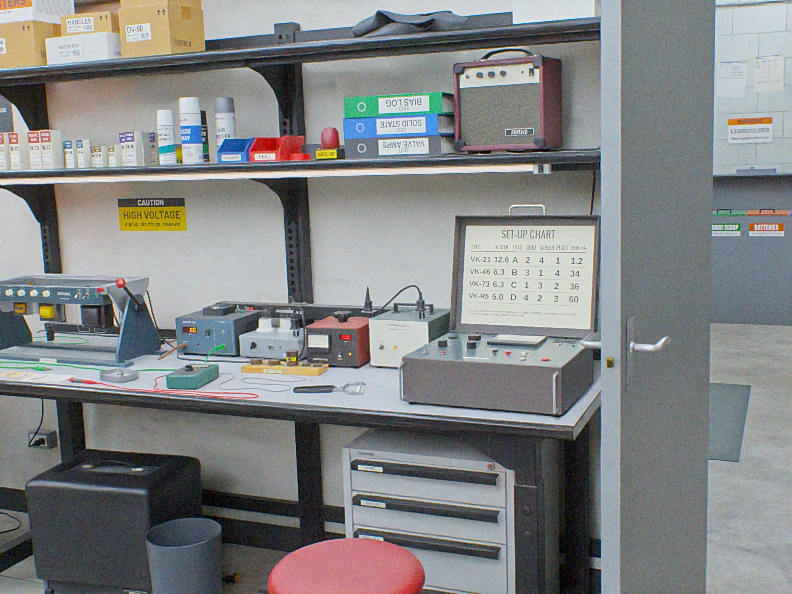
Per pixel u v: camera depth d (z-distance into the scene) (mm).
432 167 2612
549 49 2801
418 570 2042
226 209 3319
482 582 2434
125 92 3409
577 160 2430
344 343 2784
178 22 2972
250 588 3156
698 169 2485
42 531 3053
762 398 5269
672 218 2237
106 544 2987
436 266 3045
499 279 2641
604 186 1843
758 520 3576
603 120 1825
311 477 3280
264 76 2957
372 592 1932
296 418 2501
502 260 2641
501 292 2637
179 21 2976
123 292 2975
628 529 1992
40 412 3803
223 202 3319
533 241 2607
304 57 2785
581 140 2805
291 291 3198
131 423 3630
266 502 3379
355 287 3169
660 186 2116
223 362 2946
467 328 2675
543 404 2217
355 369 2787
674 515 2401
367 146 2686
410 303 2828
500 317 2633
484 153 2726
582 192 2827
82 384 2716
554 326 2568
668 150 2171
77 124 3514
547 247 2589
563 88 2802
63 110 3529
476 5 2866
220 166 2846
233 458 3470
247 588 3156
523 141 2570
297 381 2659
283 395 2511
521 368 2227
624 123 1831
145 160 3150
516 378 2236
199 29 3067
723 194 7747
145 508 2917
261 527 3464
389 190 3068
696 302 2537
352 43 2653
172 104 3340
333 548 2128
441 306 3059
